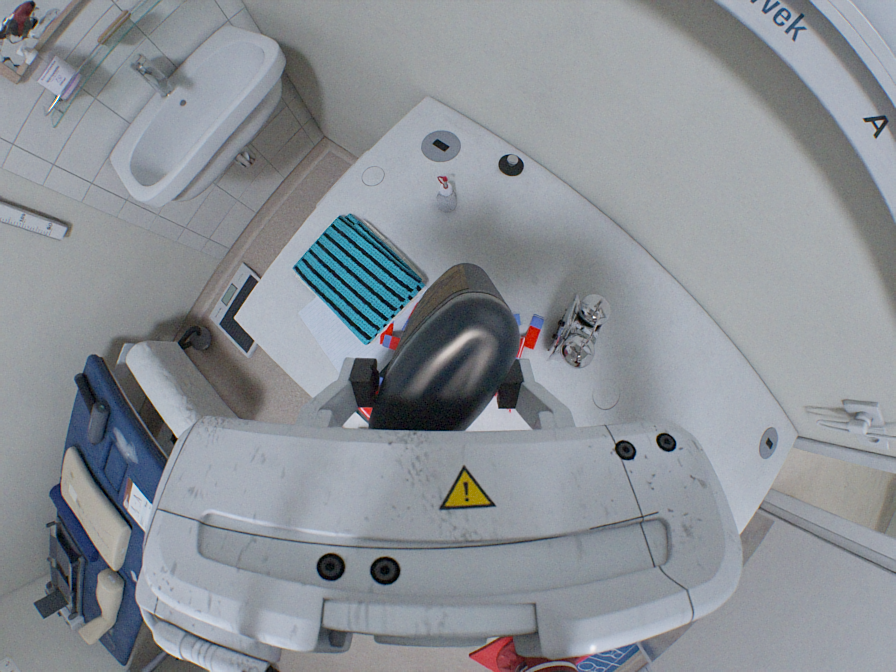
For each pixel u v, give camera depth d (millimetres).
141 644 883
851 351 264
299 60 726
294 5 471
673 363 540
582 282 553
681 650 910
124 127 508
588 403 541
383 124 842
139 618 653
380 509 85
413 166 572
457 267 211
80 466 645
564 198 562
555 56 325
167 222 871
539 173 566
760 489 515
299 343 558
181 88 526
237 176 1034
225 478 87
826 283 254
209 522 76
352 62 611
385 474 94
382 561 74
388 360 552
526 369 144
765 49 133
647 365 541
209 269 1229
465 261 559
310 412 121
